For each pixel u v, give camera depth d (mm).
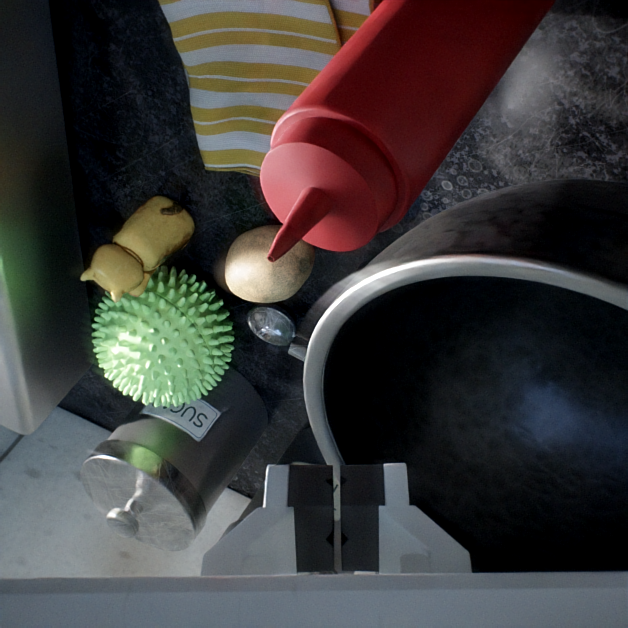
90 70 715
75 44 706
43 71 679
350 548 268
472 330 661
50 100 696
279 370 818
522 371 674
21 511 926
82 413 983
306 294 754
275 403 845
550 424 678
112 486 808
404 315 636
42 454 960
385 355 642
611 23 536
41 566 896
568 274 463
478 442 677
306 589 227
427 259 496
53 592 228
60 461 957
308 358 573
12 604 226
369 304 608
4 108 660
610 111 565
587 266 464
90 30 693
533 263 469
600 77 556
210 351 758
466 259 484
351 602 224
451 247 494
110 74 709
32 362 793
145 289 755
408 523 256
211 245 767
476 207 521
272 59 634
